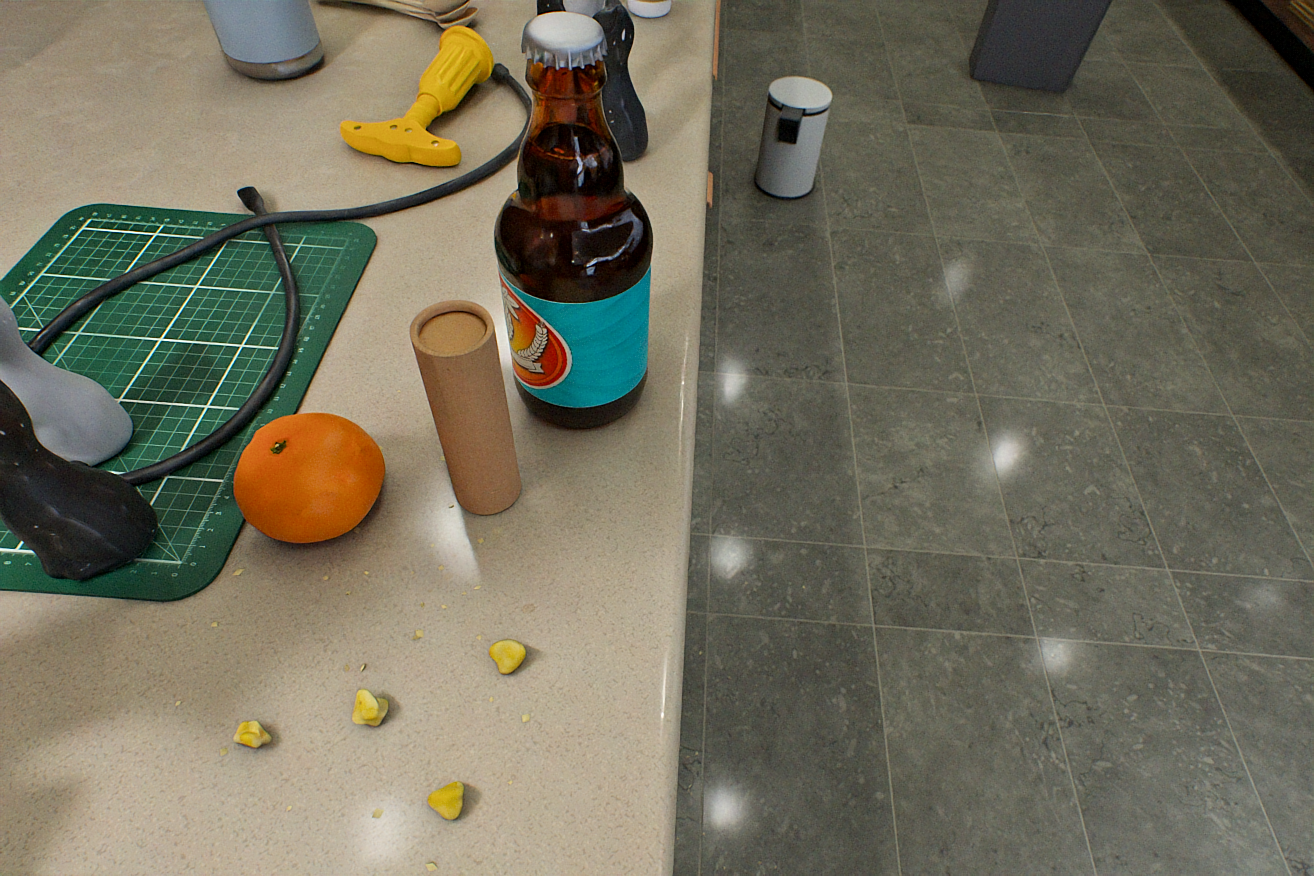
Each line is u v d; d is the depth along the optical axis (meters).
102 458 0.403
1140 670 1.366
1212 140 2.545
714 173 2.262
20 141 0.588
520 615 0.369
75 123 0.607
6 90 0.630
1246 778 1.259
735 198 2.189
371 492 0.376
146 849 0.300
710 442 1.635
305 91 0.656
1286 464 1.684
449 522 0.399
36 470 0.324
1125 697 1.333
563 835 0.311
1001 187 2.302
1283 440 1.728
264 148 0.600
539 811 0.316
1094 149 2.470
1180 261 2.123
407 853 0.304
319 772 0.321
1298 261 2.150
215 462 0.411
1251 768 1.270
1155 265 2.105
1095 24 2.513
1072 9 2.488
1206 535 1.555
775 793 1.207
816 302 1.930
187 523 0.387
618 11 0.523
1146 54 2.924
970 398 1.755
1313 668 1.387
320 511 0.357
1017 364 1.832
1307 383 1.847
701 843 1.157
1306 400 1.810
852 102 2.572
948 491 1.588
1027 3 2.500
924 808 1.204
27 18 0.706
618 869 0.305
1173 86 2.771
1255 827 1.214
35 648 0.347
